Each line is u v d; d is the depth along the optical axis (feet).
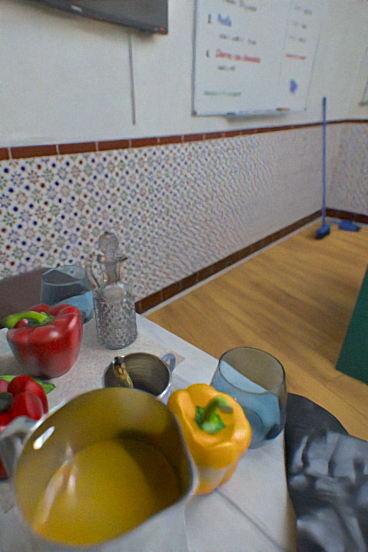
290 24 7.693
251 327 6.937
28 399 1.063
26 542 0.986
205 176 7.284
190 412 1.020
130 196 5.917
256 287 8.474
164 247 7.054
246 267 9.525
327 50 9.398
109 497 0.800
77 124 4.818
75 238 5.373
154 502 0.790
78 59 4.547
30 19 4.043
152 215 6.474
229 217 8.558
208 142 6.988
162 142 6.027
